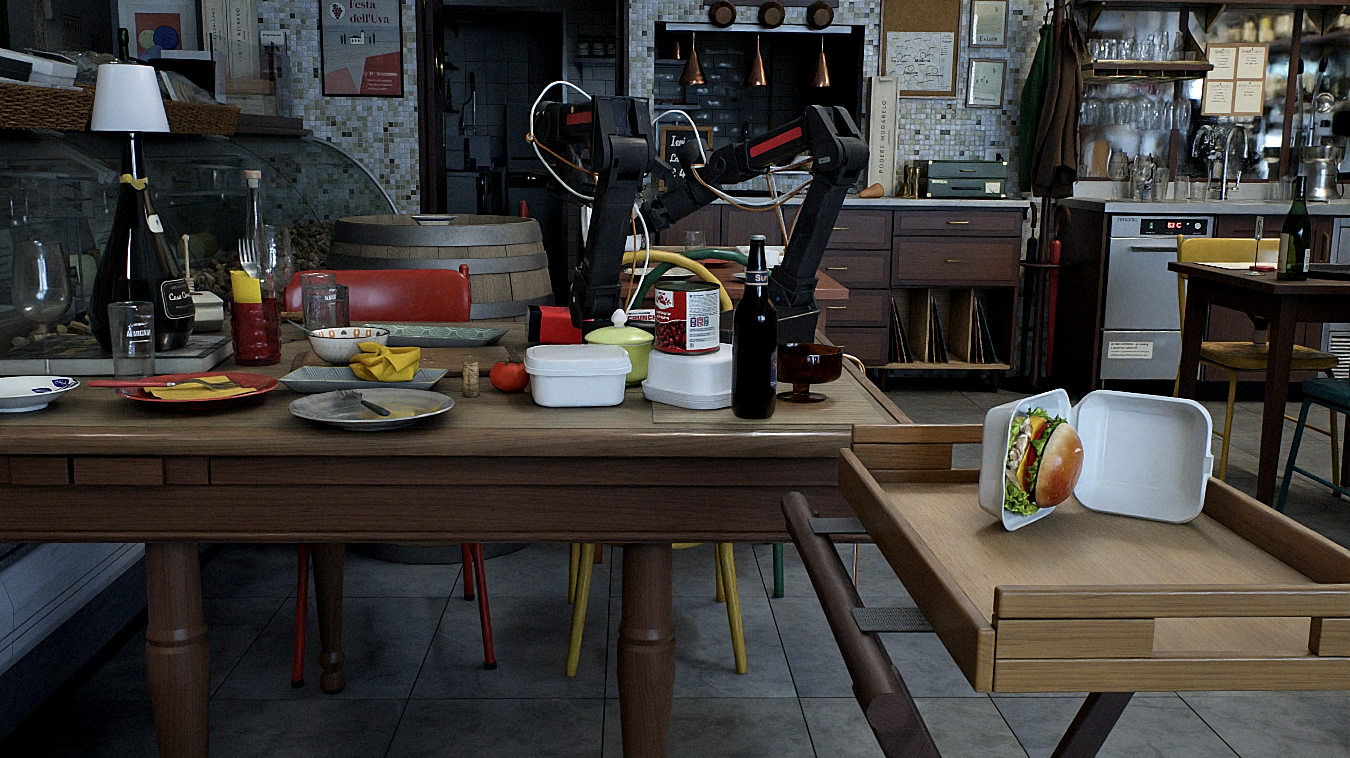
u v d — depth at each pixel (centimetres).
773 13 595.2
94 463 160.3
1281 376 366.7
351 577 333.1
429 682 268.7
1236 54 613.6
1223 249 452.0
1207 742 246.5
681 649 288.3
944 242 580.5
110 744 239.7
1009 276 584.2
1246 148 595.1
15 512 163.8
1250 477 449.3
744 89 944.8
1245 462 471.1
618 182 195.4
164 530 164.9
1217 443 501.4
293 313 253.1
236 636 292.6
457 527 166.3
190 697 171.6
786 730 248.9
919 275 582.6
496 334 226.6
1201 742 246.5
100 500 163.9
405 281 299.7
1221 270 397.9
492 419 167.6
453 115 1154.0
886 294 583.8
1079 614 74.7
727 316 211.3
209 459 162.9
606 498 166.4
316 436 159.3
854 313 584.6
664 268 308.3
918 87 611.3
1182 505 108.5
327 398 170.6
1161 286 572.7
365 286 297.5
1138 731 250.7
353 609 310.4
